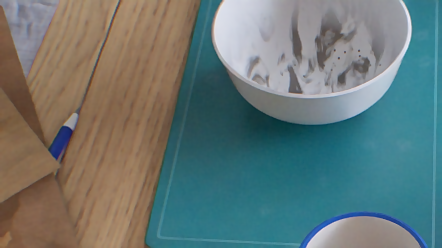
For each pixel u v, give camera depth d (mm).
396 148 746
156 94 784
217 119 761
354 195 718
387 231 602
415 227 701
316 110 702
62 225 694
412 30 826
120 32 827
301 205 711
